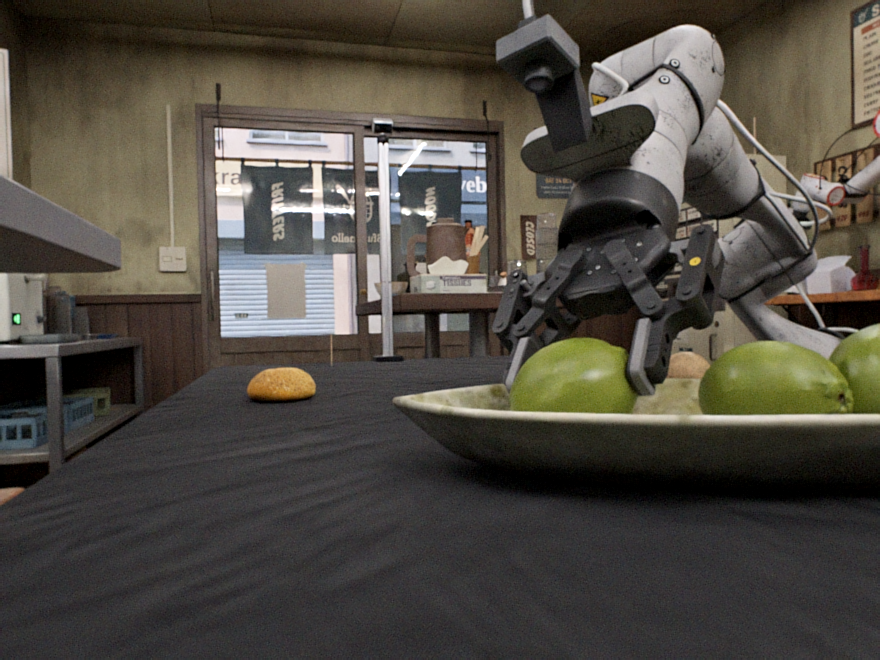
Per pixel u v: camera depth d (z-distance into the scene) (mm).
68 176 3200
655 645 167
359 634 176
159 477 367
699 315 337
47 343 2129
